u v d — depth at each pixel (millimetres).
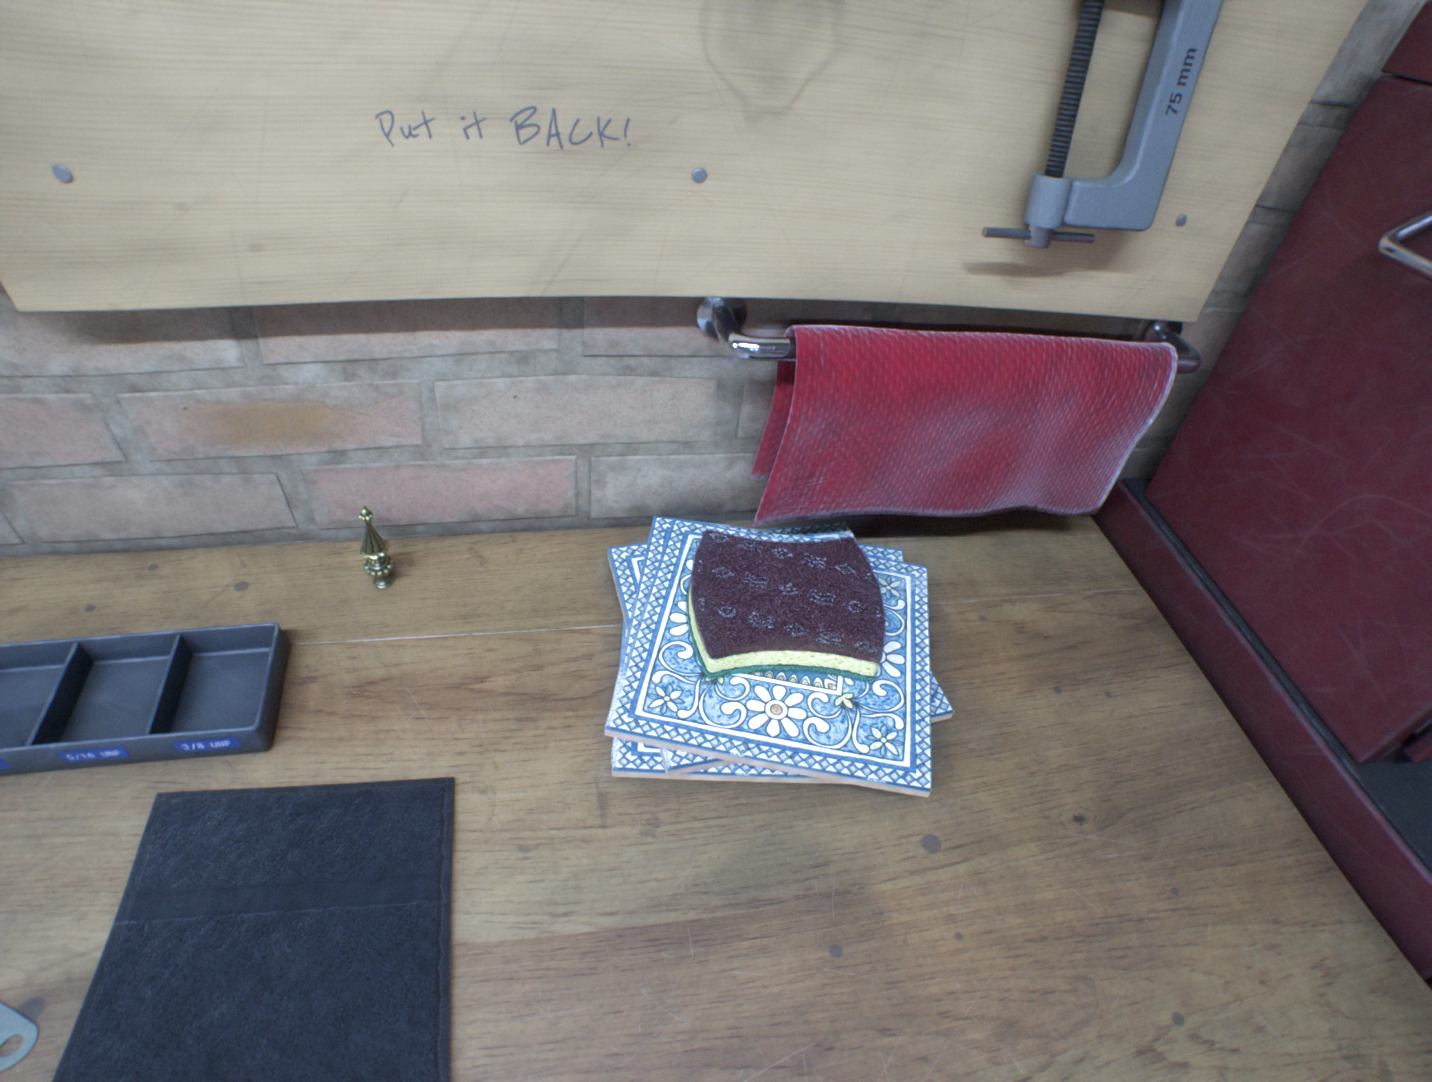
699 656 514
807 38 401
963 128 450
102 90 354
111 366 483
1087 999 417
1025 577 674
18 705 469
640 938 422
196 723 478
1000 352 533
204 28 345
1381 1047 409
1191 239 530
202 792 444
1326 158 535
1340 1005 424
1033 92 440
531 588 604
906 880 463
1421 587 446
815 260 498
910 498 597
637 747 493
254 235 417
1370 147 458
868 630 518
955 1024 402
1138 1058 395
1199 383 677
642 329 547
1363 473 479
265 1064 347
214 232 411
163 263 416
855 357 510
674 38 390
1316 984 432
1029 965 429
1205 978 430
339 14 353
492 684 535
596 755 505
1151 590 677
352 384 532
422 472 596
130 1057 341
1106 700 582
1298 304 517
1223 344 647
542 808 473
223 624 543
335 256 436
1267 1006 420
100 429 512
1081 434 587
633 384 578
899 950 431
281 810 443
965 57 420
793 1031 394
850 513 596
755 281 501
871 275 512
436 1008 377
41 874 400
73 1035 345
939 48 415
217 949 381
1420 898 444
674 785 495
